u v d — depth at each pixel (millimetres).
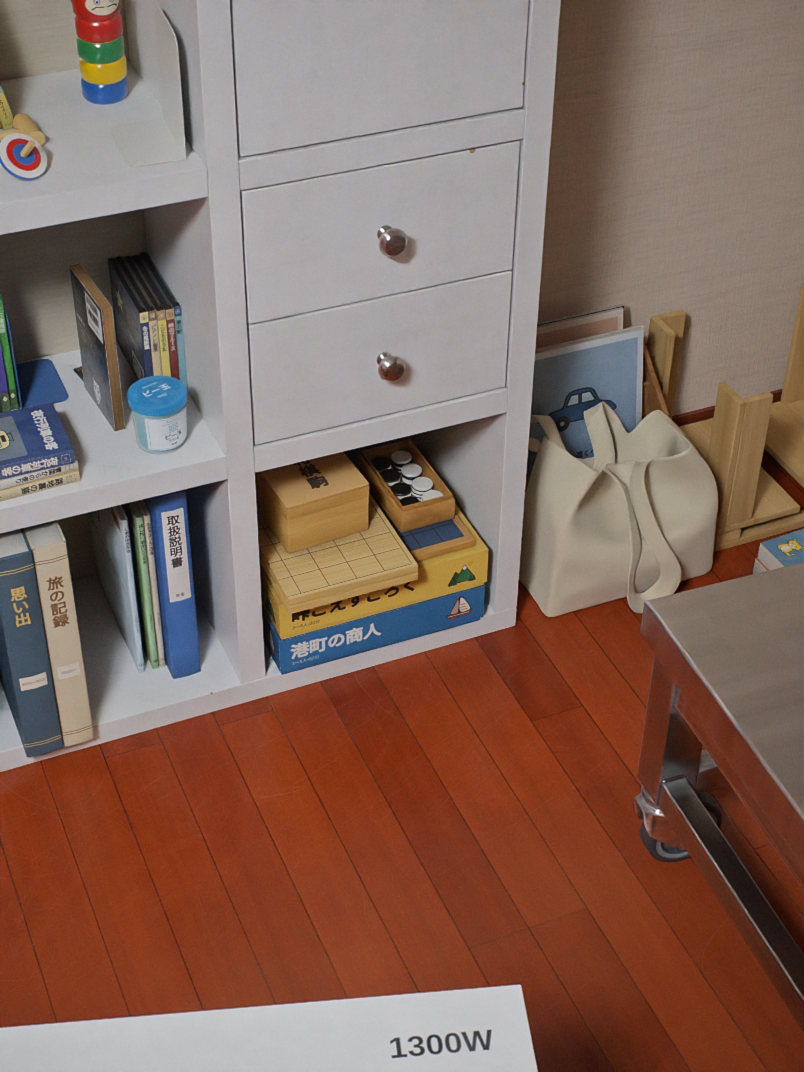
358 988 1914
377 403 2061
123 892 2017
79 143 1816
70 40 1945
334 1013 1406
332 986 1916
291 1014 1405
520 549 2310
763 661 1769
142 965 1935
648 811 1979
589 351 2424
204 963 1939
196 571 2345
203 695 2231
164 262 2071
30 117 1829
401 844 2080
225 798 2136
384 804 2131
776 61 2387
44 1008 1888
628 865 2059
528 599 2442
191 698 2226
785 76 2410
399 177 1882
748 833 2101
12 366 2044
